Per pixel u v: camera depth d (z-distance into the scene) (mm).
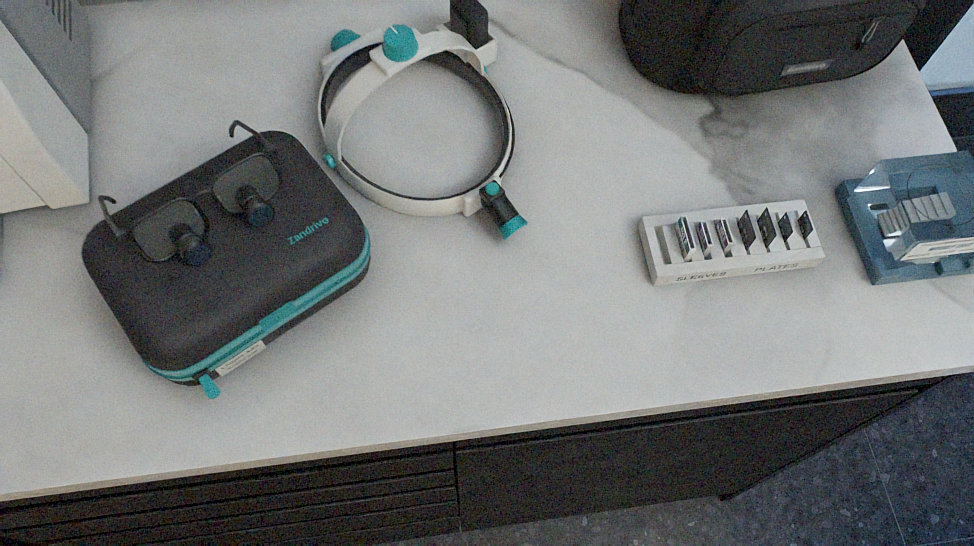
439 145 798
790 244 734
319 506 1005
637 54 817
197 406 671
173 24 859
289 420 667
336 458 772
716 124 820
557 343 706
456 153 794
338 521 1129
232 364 666
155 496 812
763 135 815
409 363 693
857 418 971
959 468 1625
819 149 809
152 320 609
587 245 751
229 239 642
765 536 1553
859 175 796
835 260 751
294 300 652
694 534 1551
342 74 815
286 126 803
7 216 747
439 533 1416
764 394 696
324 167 782
